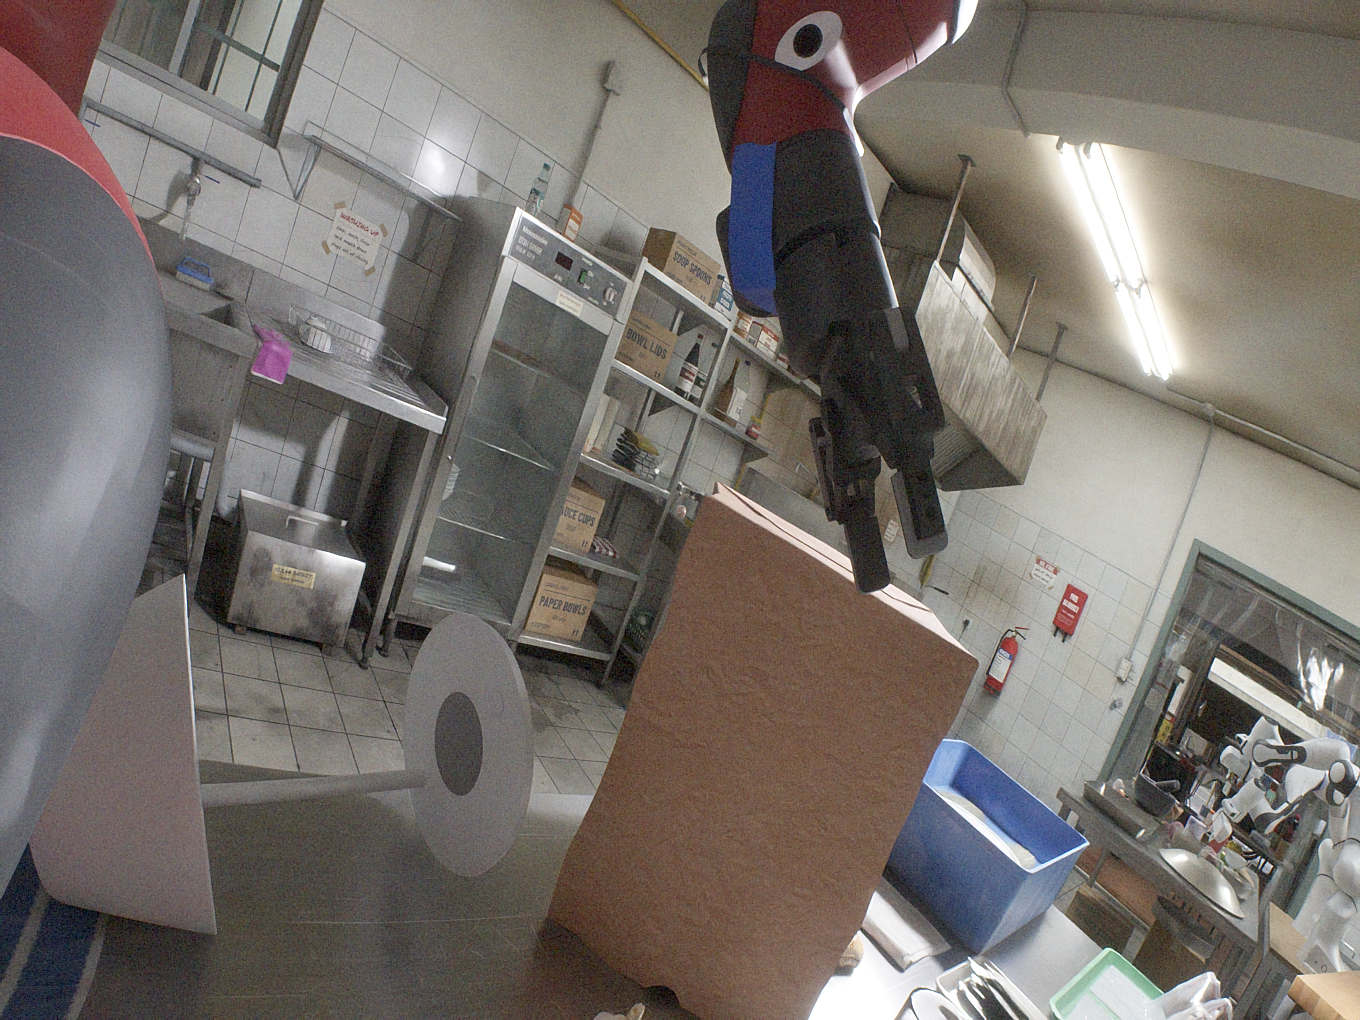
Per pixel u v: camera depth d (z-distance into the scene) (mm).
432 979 510
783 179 413
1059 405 5289
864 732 542
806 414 4451
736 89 433
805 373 439
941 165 3713
